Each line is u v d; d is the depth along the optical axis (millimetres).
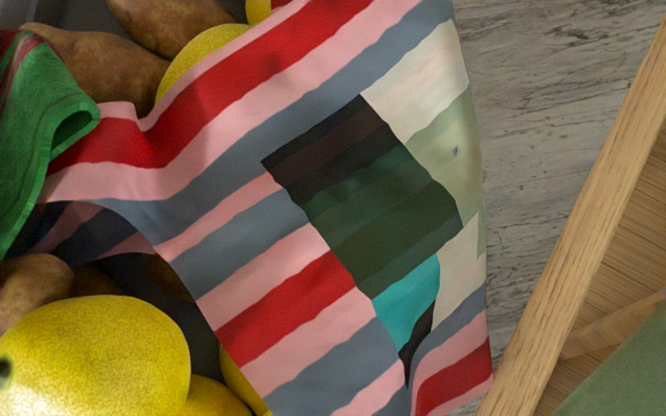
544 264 471
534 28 527
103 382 289
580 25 531
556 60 520
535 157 494
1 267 345
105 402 289
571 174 493
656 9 541
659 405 718
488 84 509
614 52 526
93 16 490
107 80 414
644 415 714
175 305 435
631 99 516
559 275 470
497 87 509
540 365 451
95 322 300
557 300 465
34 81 345
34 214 445
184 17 438
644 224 1255
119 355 296
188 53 402
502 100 506
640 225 1254
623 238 1244
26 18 453
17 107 346
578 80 516
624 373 728
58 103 330
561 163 495
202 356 427
